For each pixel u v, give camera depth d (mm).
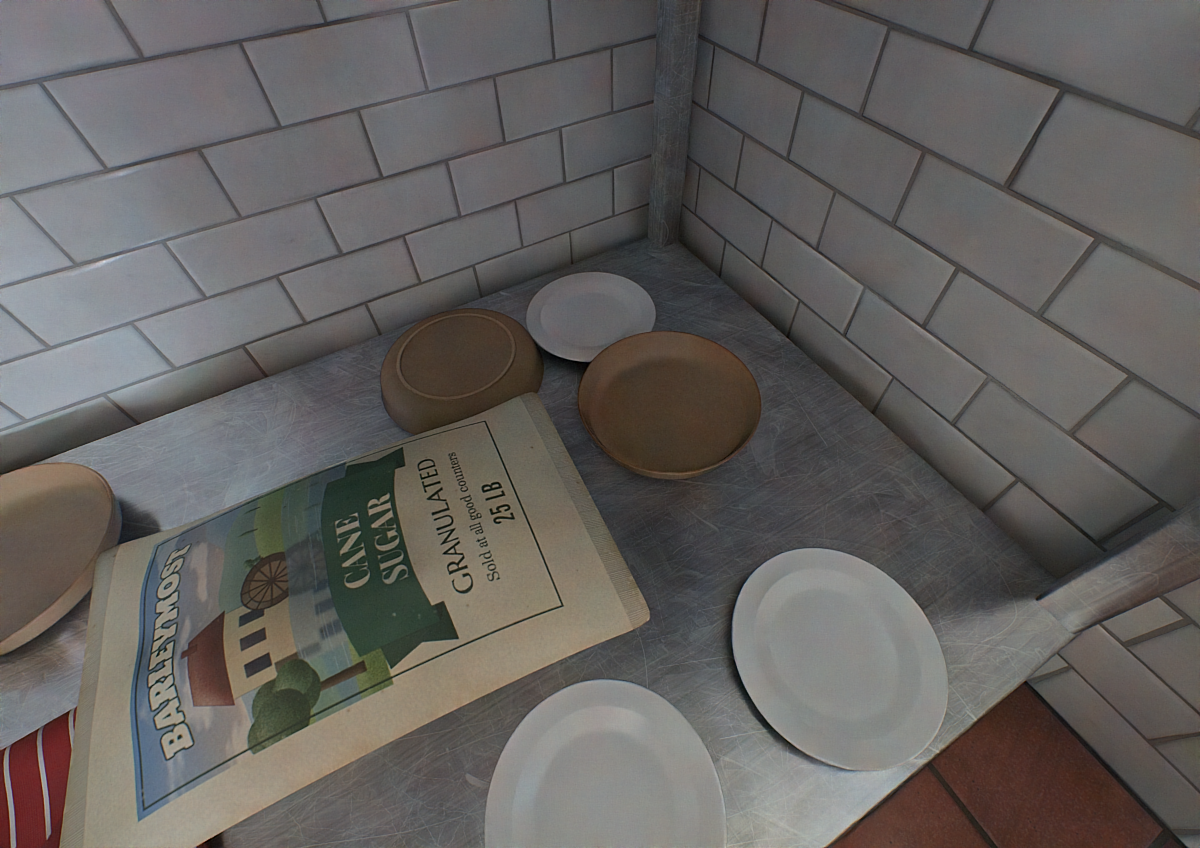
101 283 556
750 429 577
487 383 620
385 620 395
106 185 505
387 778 417
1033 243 432
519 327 680
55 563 529
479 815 401
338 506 449
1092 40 353
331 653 384
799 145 598
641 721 425
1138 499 440
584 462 591
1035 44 380
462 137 638
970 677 449
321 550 427
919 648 450
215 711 371
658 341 668
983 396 524
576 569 447
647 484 572
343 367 692
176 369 657
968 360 525
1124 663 507
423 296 759
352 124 572
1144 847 529
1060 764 572
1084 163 383
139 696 380
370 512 446
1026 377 480
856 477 570
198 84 490
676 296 758
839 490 561
